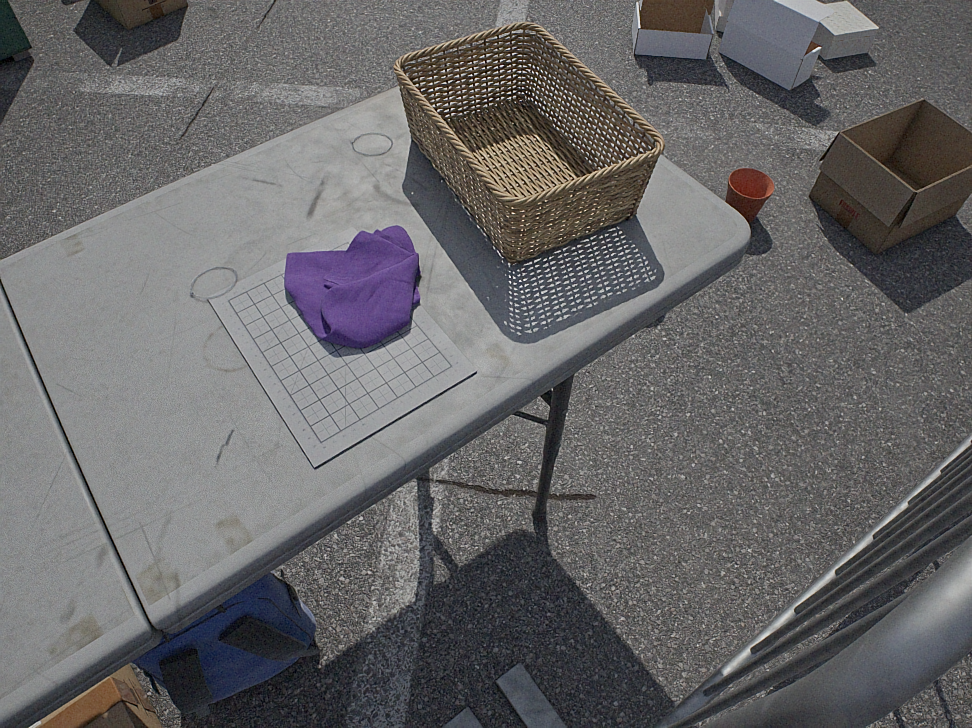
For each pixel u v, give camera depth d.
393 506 1.523
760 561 1.455
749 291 1.880
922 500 1.178
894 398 1.687
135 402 0.808
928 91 2.433
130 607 0.673
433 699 1.301
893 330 1.808
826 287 1.891
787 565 1.449
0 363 0.839
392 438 0.784
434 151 0.991
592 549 1.470
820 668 0.379
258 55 2.519
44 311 0.886
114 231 0.968
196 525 0.723
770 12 2.320
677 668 1.333
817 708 0.369
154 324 0.874
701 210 0.997
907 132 2.095
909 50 2.587
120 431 0.786
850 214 1.981
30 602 0.674
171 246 0.951
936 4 2.801
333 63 2.486
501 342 0.860
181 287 0.909
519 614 1.392
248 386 0.822
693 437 1.624
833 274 1.919
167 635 0.994
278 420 0.796
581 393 1.692
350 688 1.310
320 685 1.313
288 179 1.030
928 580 0.355
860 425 1.643
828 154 1.950
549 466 1.291
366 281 0.868
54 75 2.461
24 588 0.682
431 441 0.782
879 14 2.737
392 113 1.121
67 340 0.859
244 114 2.315
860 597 0.685
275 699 1.297
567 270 0.928
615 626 1.379
